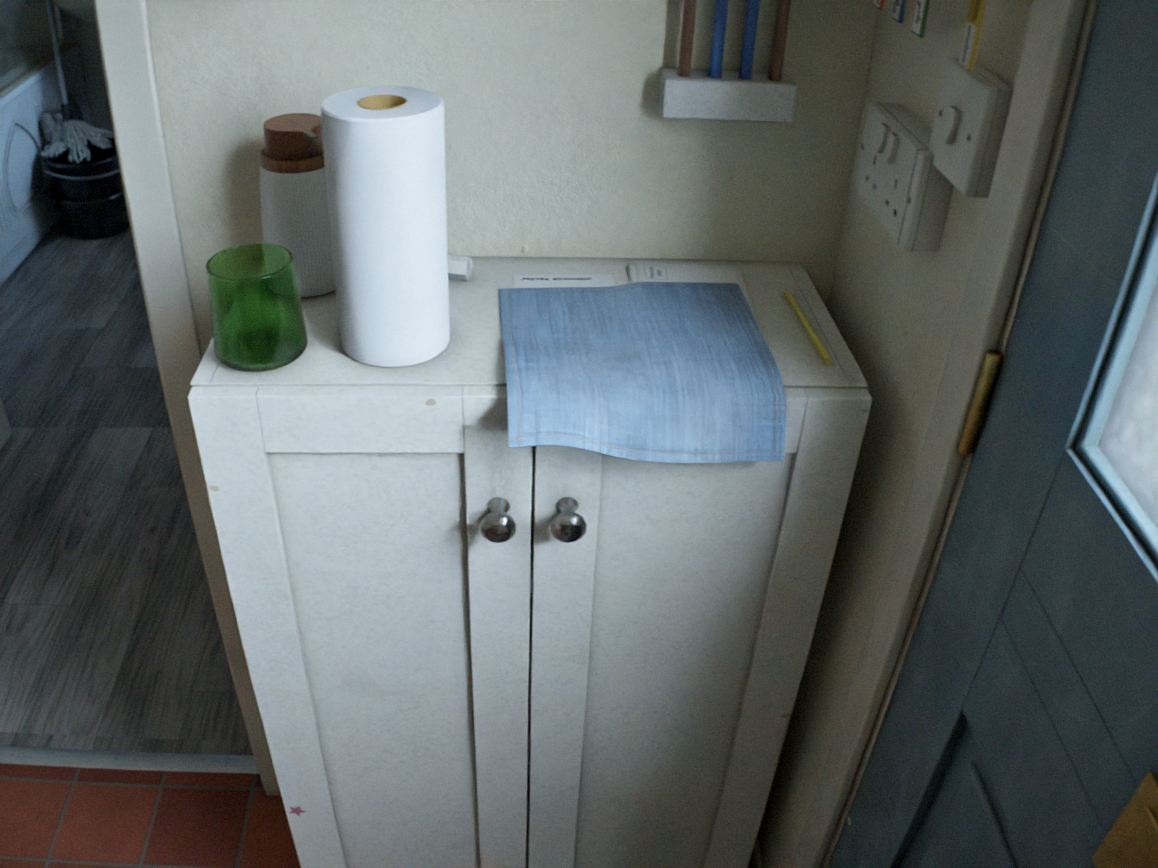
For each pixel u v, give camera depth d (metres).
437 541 0.972
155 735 1.694
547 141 1.022
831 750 1.075
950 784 0.830
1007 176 0.681
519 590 1.004
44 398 2.536
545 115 1.006
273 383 0.871
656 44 0.969
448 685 1.092
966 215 0.783
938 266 0.841
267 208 0.951
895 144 0.836
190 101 0.972
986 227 0.717
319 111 0.989
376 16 0.937
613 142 1.027
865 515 1.028
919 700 0.879
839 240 1.103
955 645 0.808
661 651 1.078
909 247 0.835
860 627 1.038
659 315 0.980
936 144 0.782
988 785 0.760
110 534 2.117
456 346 0.932
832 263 1.120
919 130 0.840
